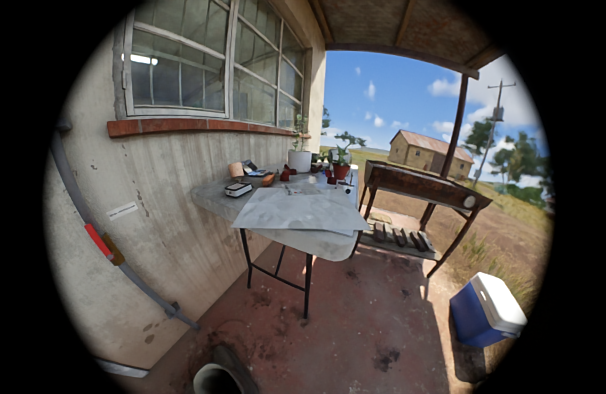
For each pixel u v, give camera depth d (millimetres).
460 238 567
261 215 262
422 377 242
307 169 643
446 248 1060
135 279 230
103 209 171
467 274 700
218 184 437
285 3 405
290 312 646
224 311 595
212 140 466
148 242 304
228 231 681
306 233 221
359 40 993
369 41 957
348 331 537
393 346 421
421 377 244
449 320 441
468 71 556
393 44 862
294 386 308
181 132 340
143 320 252
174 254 402
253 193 370
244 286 771
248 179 501
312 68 1045
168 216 368
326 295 753
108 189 178
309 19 673
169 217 372
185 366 287
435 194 590
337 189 417
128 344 171
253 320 580
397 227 1140
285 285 813
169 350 319
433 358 299
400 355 371
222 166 554
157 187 315
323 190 412
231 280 762
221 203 303
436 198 618
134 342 194
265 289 772
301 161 606
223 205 296
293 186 431
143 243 288
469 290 428
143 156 252
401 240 905
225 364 316
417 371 275
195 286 504
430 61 741
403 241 901
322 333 537
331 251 209
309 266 446
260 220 248
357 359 400
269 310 646
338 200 346
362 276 878
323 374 354
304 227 229
